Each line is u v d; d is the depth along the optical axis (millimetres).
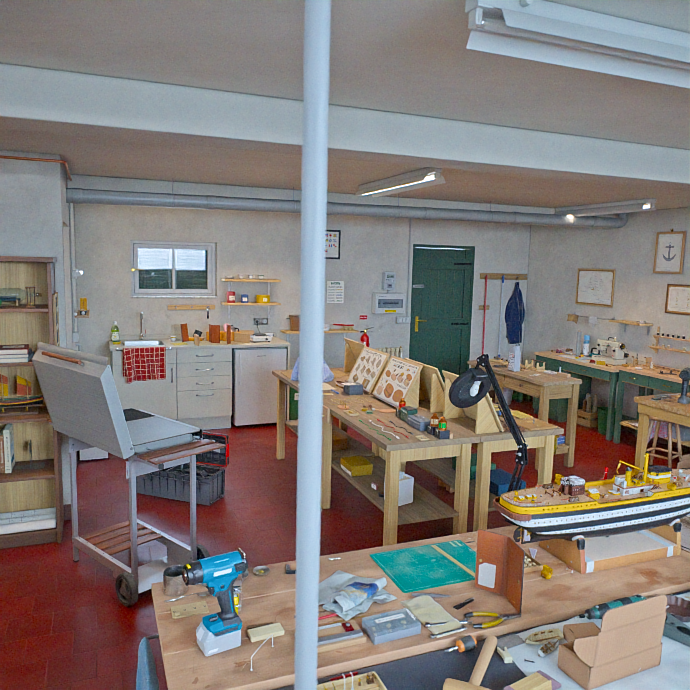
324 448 4463
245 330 6908
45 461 4068
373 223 7484
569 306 7689
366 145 2567
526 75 2050
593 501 2059
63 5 1571
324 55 476
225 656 1583
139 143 3469
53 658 2772
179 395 6335
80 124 2181
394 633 1668
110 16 1636
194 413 6416
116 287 6503
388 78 2125
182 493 4588
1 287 3888
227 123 2350
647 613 1552
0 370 3947
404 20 1613
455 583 1976
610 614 1492
